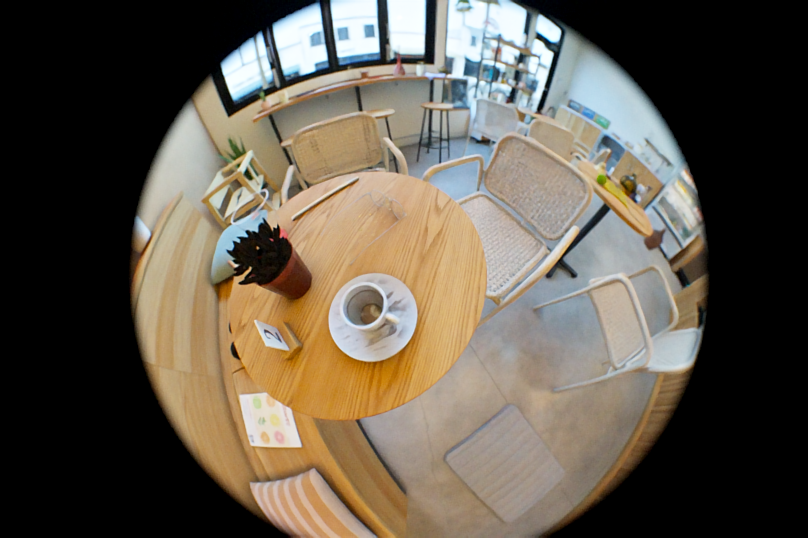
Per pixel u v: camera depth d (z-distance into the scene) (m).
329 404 0.207
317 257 0.327
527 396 0.790
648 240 1.372
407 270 0.314
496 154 0.697
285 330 0.240
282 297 0.285
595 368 0.814
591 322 0.976
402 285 0.282
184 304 0.353
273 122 0.965
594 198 1.796
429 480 0.580
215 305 0.549
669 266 1.291
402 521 0.303
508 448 0.639
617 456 0.410
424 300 0.289
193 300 0.412
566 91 1.893
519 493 0.471
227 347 0.486
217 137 0.732
